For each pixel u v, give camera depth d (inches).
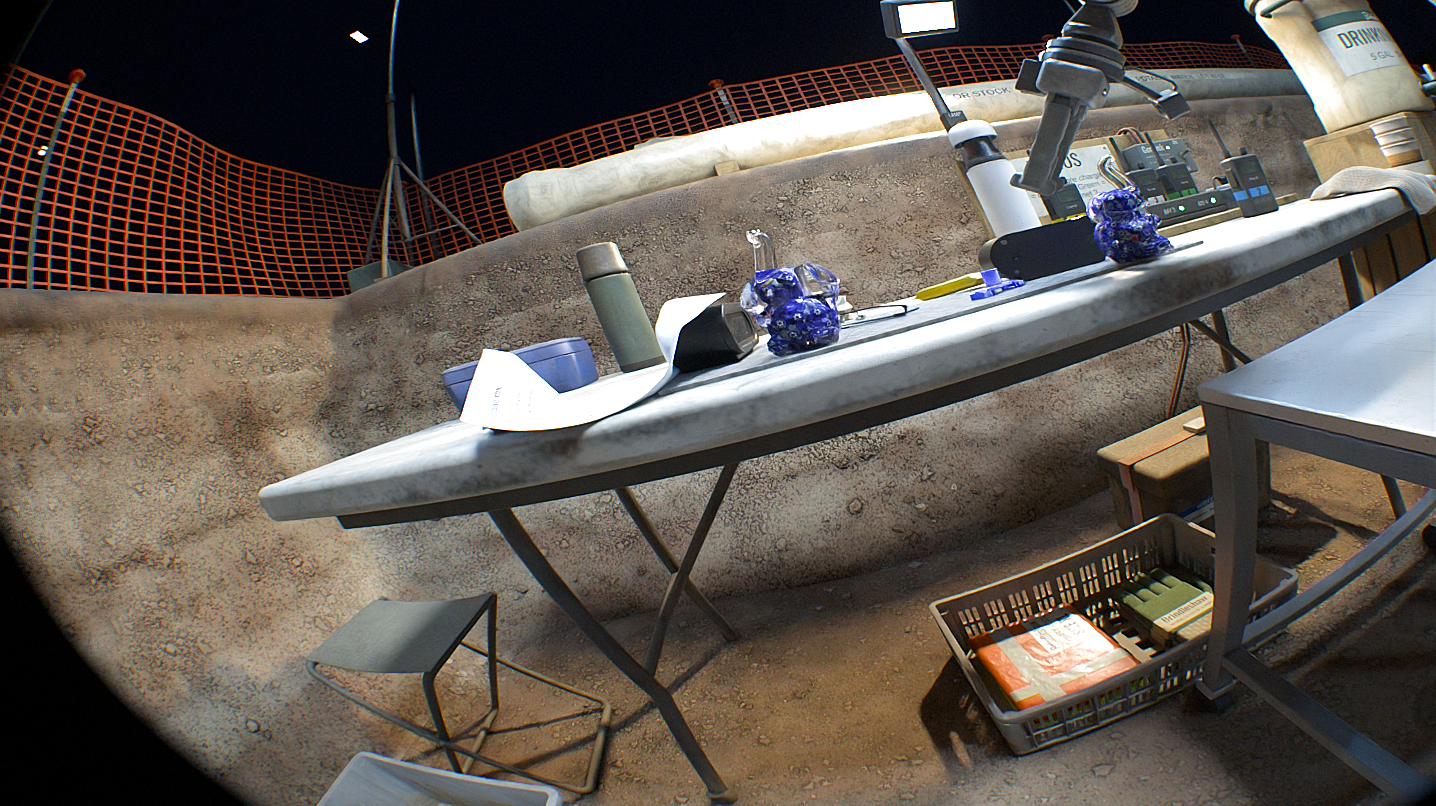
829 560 42.78
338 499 10.92
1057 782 11.38
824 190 61.41
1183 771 8.91
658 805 12.50
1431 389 6.61
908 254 61.30
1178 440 32.68
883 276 60.08
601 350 58.10
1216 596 13.34
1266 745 8.04
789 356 15.44
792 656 29.69
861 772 15.48
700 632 35.03
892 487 47.98
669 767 16.67
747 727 21.15
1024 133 64.70
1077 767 12.16
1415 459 5.76
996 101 76.85
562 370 26.78
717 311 17.66
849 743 18.49
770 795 13.83
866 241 61.06
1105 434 49.73
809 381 12.68
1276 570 17.70
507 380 13.52
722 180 60.52
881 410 14.75
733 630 33.41
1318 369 10.64
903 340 13.58
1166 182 32.00
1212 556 23.61
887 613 33.70
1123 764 11.22
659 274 58.10
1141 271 14.37
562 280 57.98
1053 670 19.56
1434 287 11.55
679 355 17.44
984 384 15.10
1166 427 35.92
